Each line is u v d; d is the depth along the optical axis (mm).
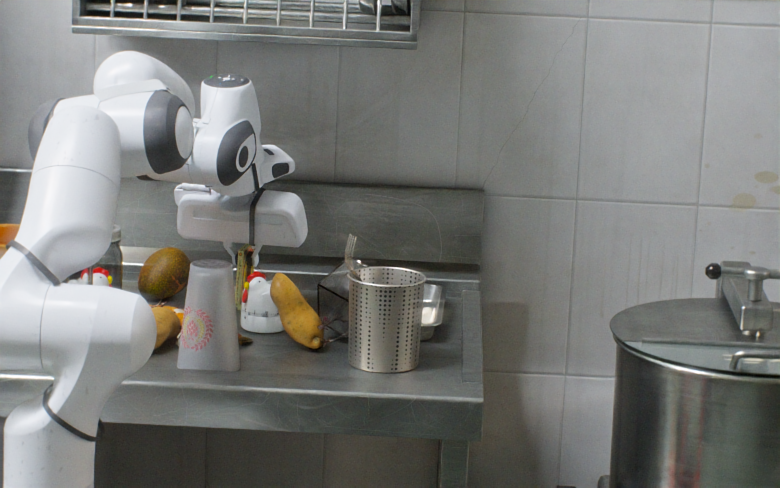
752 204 3851
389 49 3812
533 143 3839
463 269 3818
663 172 3843
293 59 3821
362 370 3325
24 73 3840
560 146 3839
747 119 3819
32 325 2790
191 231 3605
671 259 3876
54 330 2788
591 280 3888
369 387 3195
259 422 3181
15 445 2834
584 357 3919
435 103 3829
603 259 3880
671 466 3386
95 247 2875
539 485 3972
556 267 3885
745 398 3317
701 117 3821
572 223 3868
